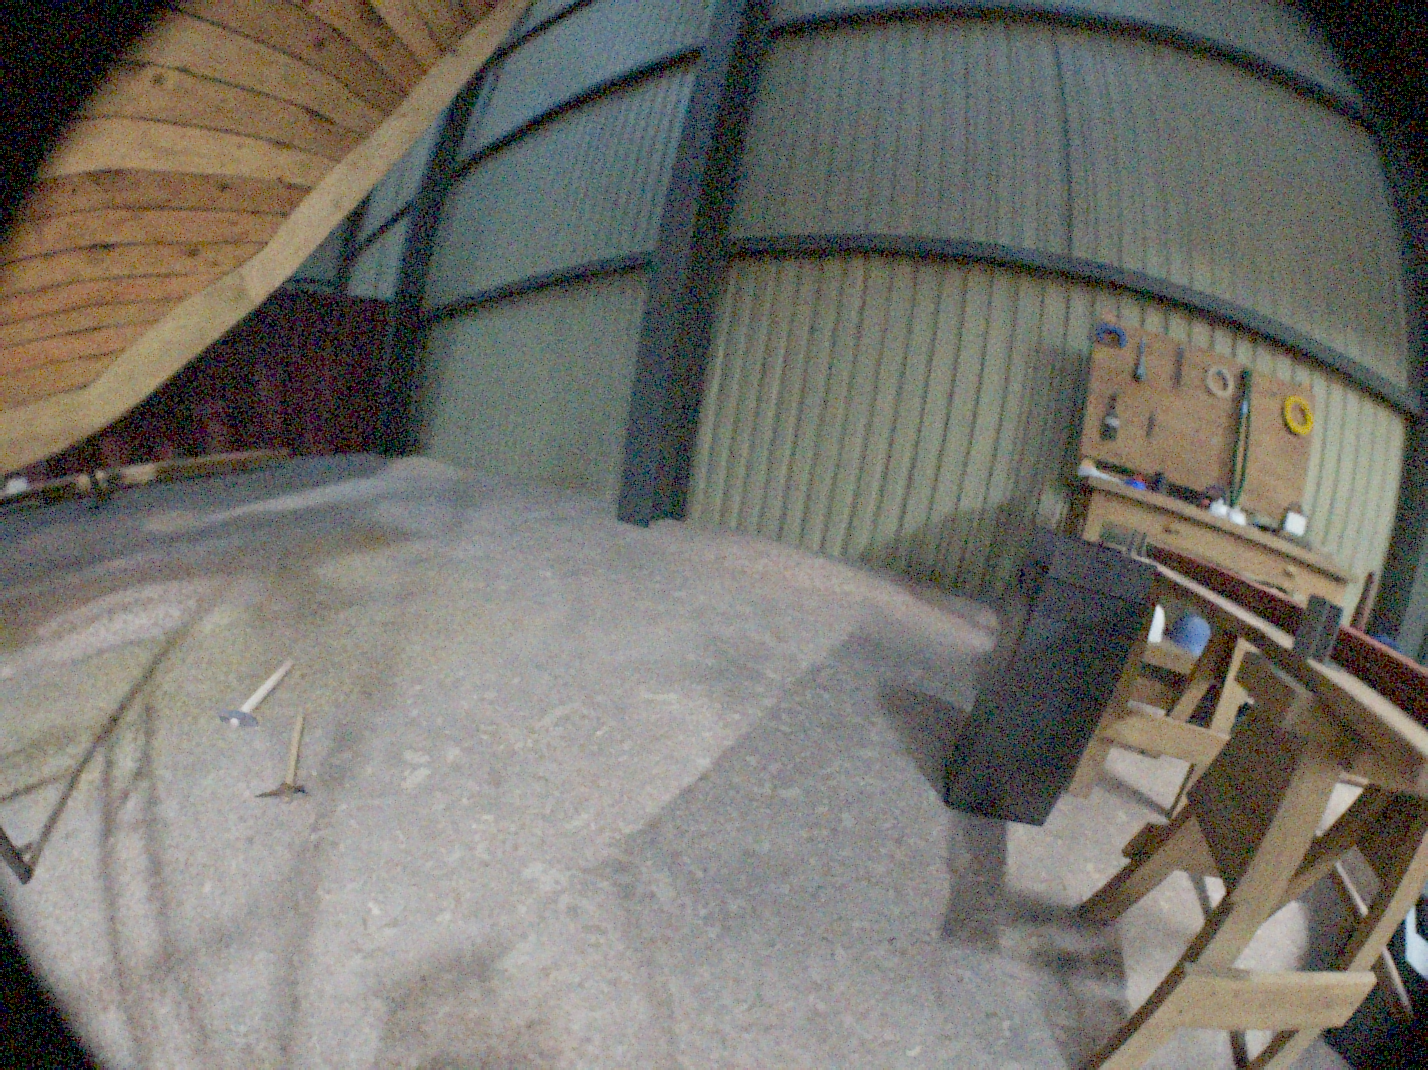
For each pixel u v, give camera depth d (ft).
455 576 5.880
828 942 1.899
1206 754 2.488
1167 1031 0.764
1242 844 0.889
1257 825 0.854
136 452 8.765
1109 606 2.309
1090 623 2.382
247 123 2.138
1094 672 2.423
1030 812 2.752
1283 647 0.986
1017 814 2.791
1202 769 2.529
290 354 14.428
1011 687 2.646
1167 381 5.491
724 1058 1.254
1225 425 5.040
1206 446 5.332
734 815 2.773
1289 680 0.855
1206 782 1.299
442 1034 1.052
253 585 4.171
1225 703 2.492
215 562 4.436
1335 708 0.627
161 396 9.176
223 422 12.442
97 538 3.670
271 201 3.631
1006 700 2.674
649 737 3.440
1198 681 3.067
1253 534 3.907
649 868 2.256
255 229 3.710
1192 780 2.563
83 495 5.571
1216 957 0.763
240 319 4.416
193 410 10.852
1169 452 5.748
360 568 5.482
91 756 1.039
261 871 1.330
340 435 18.228
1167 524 4.699
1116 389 6.038
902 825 2.798
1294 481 4.388
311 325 14.812
